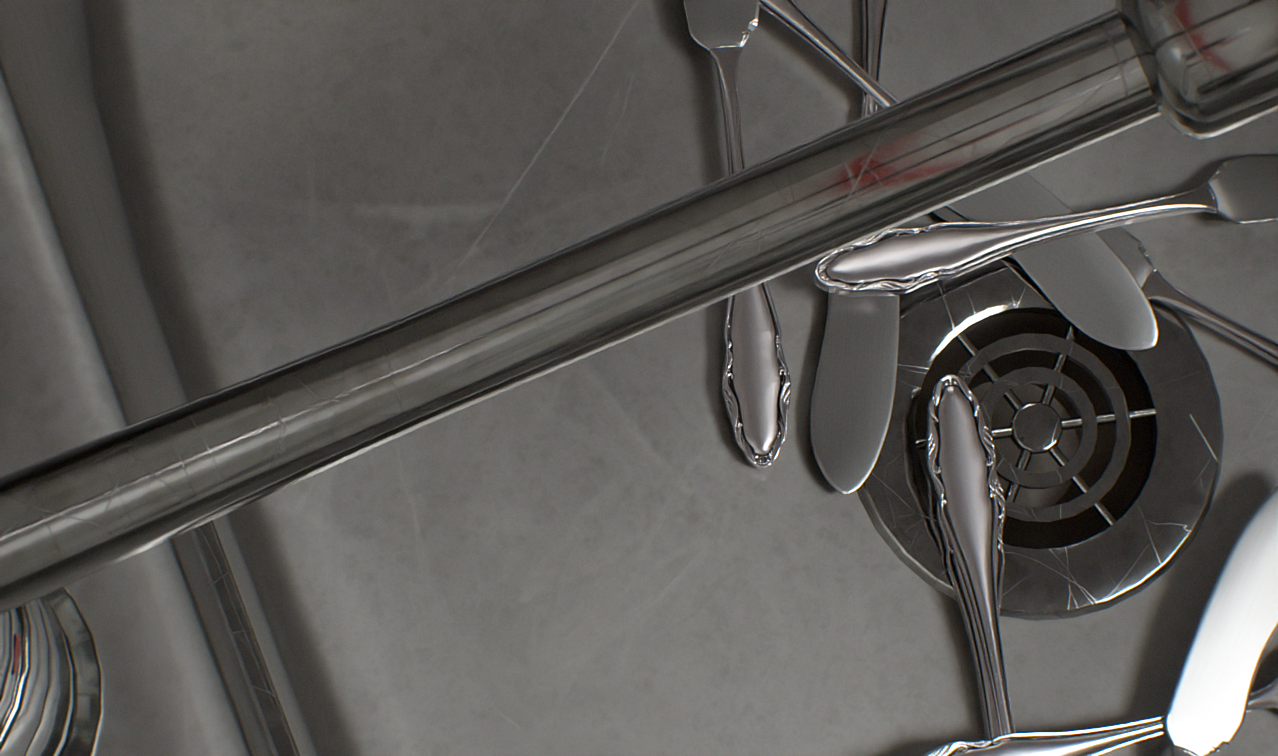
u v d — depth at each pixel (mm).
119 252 624
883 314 751
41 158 496
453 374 351
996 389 755
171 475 355
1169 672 747
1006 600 746
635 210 755
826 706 738
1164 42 332
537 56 758
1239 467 759
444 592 730
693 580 740
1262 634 736
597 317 349
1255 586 737
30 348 482
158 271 726
